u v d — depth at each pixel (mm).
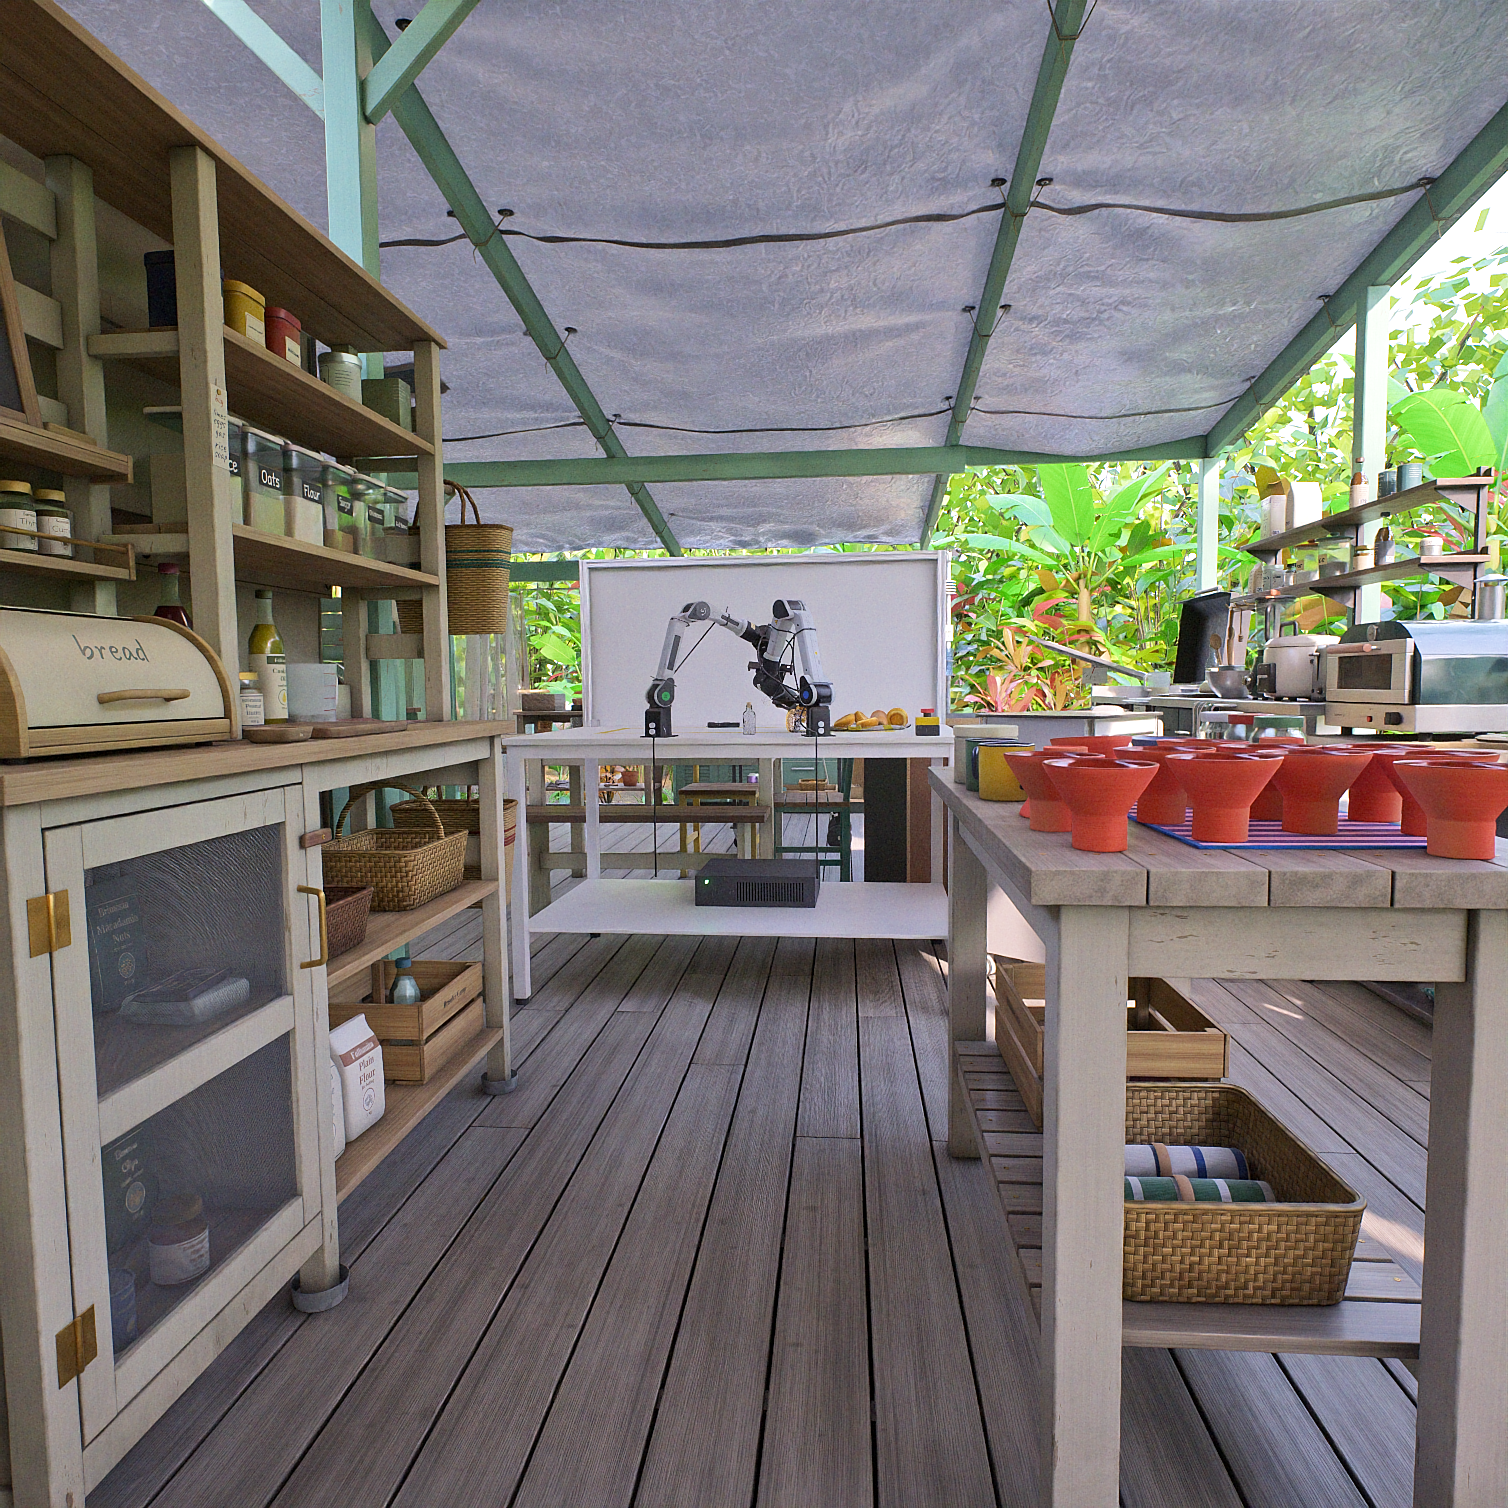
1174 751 1179
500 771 2417
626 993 3230
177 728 1337
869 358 4790
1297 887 941
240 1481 1247
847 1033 2829
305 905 1541
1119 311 4321
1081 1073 1032
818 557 3759
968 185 3552
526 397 5288
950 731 3196
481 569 2423
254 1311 1406
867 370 4903
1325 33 2862
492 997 2428
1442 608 6943
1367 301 3993
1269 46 2909
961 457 5650
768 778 4392
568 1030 2880
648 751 3007
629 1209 1896
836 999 3136
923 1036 2798
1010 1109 1719
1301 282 4157
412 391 5125
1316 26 2844
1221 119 3188
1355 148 3355
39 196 1475
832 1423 1335
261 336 1741
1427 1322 1071
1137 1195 1315
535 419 5552
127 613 1779
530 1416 1354
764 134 3251
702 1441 1306
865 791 4434
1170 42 2917
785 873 3431
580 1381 1422
